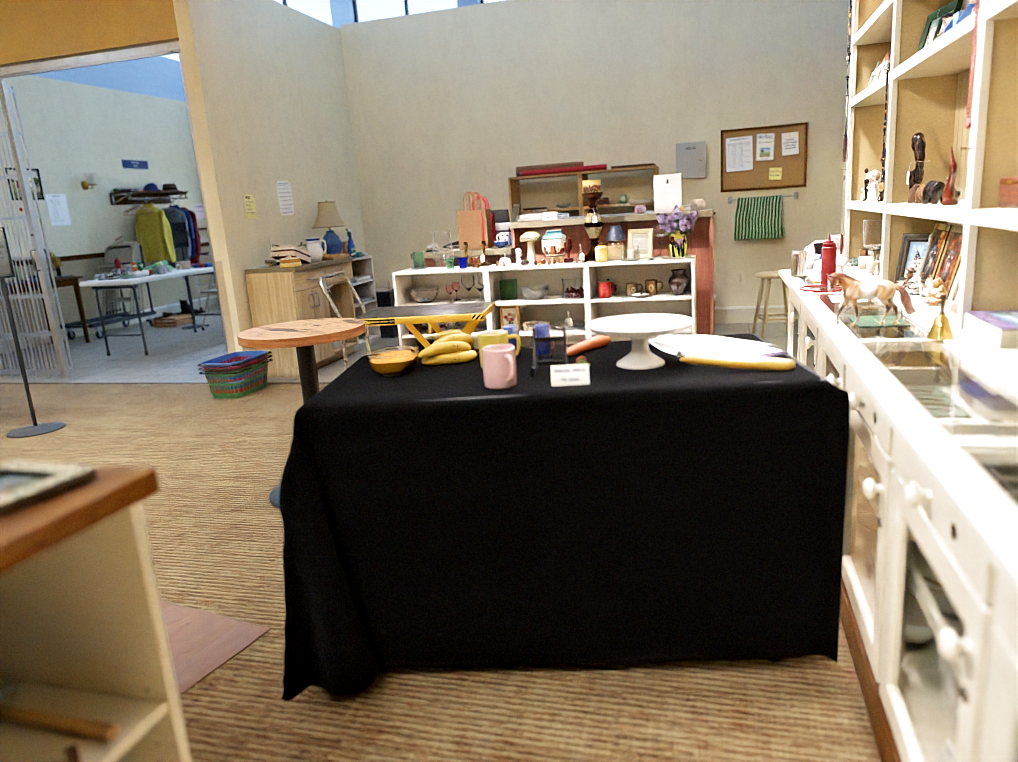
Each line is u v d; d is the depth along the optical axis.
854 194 3.413
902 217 2.614
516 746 1.626
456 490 1.740
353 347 6.450
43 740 1.049
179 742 1.138
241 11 5.522
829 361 2.328
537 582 1.787
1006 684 0.874
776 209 6.250
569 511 1.739
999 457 1.092
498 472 1.724
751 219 6.326
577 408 1.678
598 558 1.764
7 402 5.451
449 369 2.019
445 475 1.732
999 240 1.745
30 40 5.362
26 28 5.347
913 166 2.567
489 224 4.954
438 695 1.815
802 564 1.746
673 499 1.719
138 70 9.722
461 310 3.968
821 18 5.906
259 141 5.732
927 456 1.071
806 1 5.905
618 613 1.795
